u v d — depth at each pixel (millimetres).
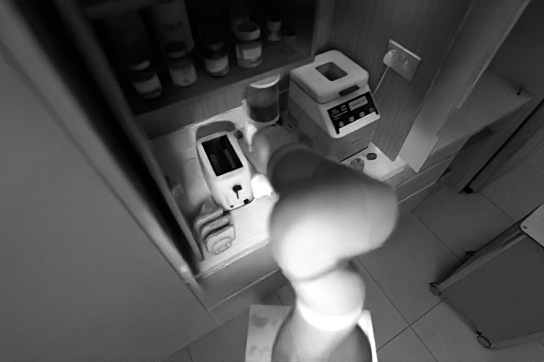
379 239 464
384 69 1156
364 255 2032
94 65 434
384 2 1032
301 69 1187
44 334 810
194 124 1302
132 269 807
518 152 1914
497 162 2002
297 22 902
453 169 2253
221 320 1607
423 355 1682
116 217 633
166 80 845
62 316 793
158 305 1056
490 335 1618
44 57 312
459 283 1637
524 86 1620
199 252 1004
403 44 1035
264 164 797
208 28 920
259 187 970
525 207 2264
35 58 306
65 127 443
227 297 1416
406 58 1038
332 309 524
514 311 1409
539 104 1654
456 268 1981
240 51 838
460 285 1637
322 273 476
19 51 295
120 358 1232
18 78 370
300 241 436
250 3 1057
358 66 1203
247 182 1091
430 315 1807
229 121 1392
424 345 1712
